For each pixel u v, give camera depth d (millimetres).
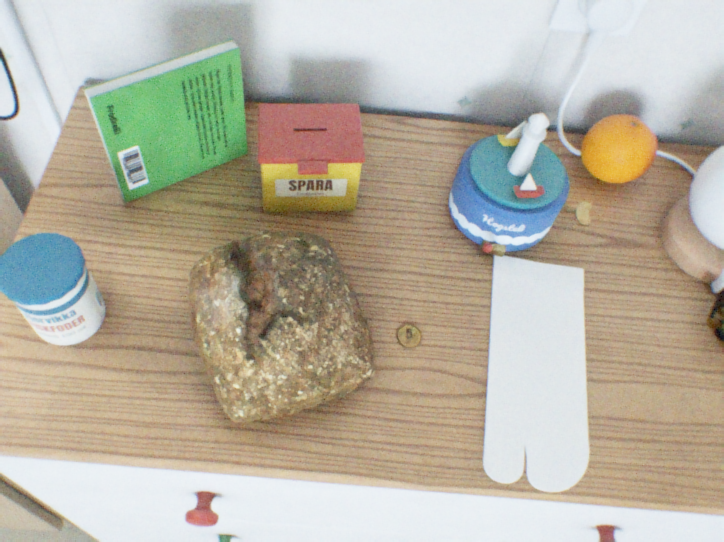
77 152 684
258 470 523
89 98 535
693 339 617
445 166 712
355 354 519
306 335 502
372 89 739
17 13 682
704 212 602
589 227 681
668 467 548
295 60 711
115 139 582
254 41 693
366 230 658
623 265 658
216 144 660
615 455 550
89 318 553
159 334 579
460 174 630
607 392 581
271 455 529
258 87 748
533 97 734
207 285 529
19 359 557
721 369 602
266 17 667
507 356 590
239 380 501
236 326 502
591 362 596
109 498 678
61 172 668
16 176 916
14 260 511
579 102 736
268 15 665
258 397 502
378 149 718
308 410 552
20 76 757
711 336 621
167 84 567
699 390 589
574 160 731
